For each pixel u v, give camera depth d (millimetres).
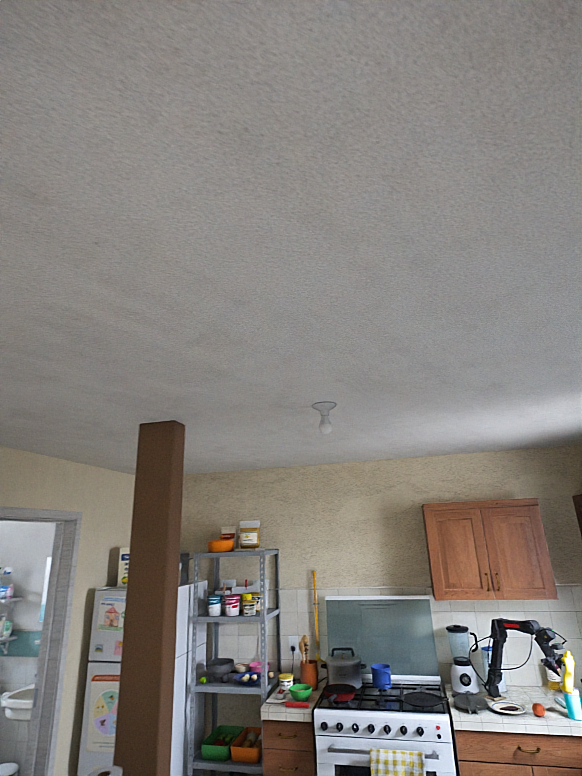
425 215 849
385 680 2846
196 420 2210
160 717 1793
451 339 1398
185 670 3061
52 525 4099
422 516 3365
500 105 635
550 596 2760
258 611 3273
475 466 3383
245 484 3776
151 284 1040
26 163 701
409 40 547
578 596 2980
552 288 1124
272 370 1596
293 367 1576
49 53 546
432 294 1130
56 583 2980
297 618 3355
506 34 545
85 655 3057
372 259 978
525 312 1243
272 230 874
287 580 3456
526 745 2362
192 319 1210
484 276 1060
